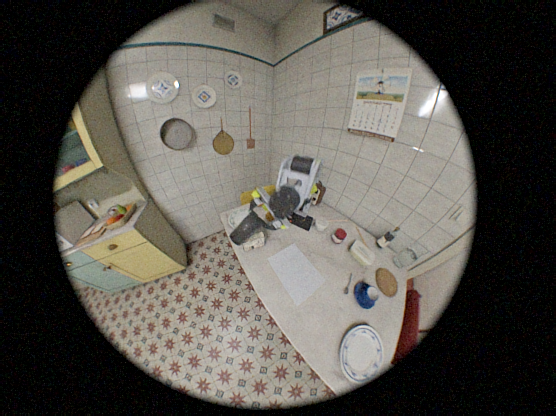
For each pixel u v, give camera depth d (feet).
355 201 1.825
